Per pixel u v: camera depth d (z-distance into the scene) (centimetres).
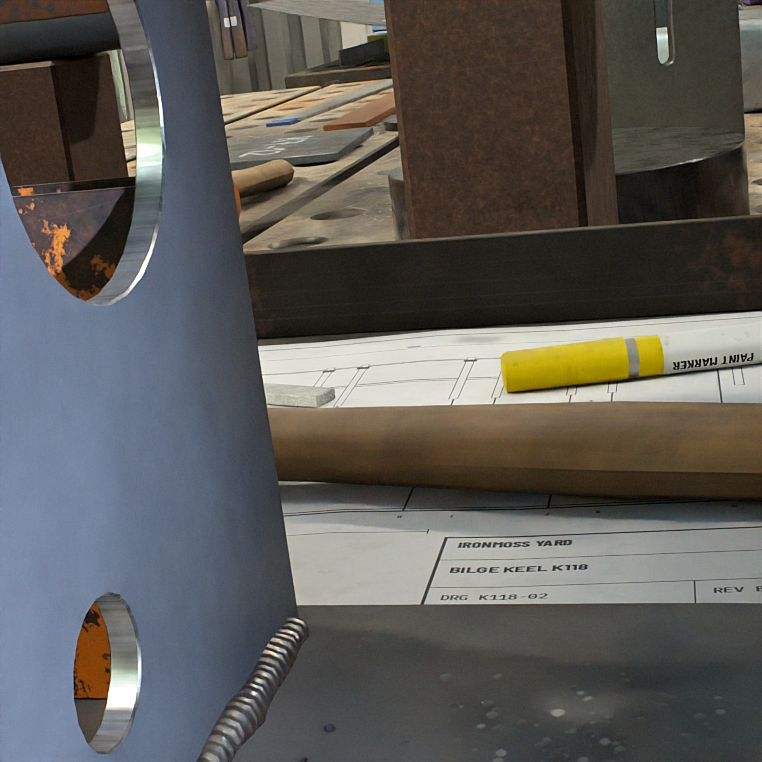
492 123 73.2
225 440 31.1
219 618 30.2
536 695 30.4
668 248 62.8
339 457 44.7
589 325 63.4
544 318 64.9
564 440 42.0
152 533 27.2
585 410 42.6
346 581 39.3
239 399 32.0
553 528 41.6
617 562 38.8
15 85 105.1
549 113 72.4
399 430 44.2
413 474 44.1
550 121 72.5
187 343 29.3
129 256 27.8
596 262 63.7
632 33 134.7
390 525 43.0
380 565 40.2
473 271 65.0
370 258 65.9
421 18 72.5
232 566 31.1
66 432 24.1
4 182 22.5
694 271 62.8
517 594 37.6
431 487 44.8
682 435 40.9
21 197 29.6
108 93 112.6
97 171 110.0
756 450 40.0
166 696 27.4
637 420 41.6
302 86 334.9
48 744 23.0
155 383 27.7
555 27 71.2
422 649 33.1
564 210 73.5
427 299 65.8
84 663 32.3
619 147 110.0
